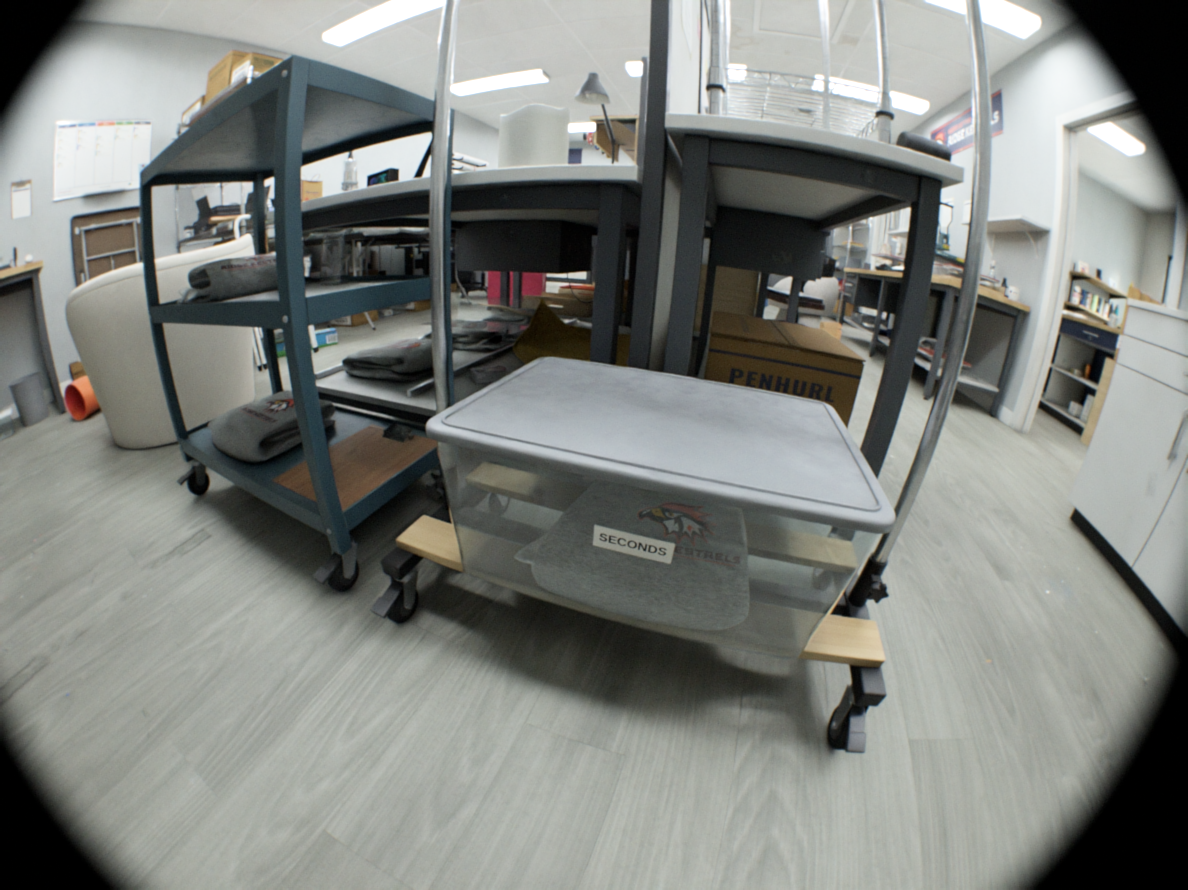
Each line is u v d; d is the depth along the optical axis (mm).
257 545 779
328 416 970
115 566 593
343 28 2154
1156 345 483
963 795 299
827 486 391
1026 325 1688
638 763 458
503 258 1831
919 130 2957
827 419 572
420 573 782
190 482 867
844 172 551
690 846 342
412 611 674
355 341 2619
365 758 423
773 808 375
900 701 489
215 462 764
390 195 831
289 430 866
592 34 2734
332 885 249
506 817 379
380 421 1031
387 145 3994
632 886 298
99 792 199
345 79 430
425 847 326
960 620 622
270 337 1079
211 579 655
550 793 415
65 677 316
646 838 357
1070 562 696
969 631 589
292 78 354
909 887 211
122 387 949
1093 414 819
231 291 689
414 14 2224
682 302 737
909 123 2992
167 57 1410
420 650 614
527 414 526
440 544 647
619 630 686
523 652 633
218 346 1218
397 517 942
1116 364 679
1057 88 885
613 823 378
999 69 1348
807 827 338
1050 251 1363
